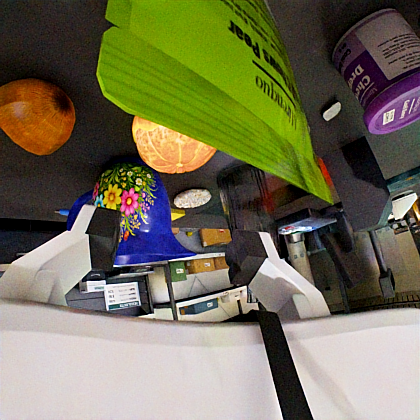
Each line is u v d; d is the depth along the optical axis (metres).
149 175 0.262
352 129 0.305
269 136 0.054
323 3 0.128
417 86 0.115
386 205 0.312
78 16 0.111
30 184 0.271
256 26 0.058
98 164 0.273
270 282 0.084
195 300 1.858
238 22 0.051
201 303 1.940
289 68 0.076
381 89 0.133
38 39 0.117
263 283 0.087
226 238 2.504
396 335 0.056
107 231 0.072
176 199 0.415
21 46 0.119
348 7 0.133
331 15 0.137
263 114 0.056
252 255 0.083
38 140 0.130
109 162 0.275
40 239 1.164
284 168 0.054
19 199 0.300
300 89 0.213
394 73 0.126
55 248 0.058
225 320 2.488
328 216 0.868
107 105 0.186
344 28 0.147
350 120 0.280
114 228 0.074
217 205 0.533
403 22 0.133
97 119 0.199
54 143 0.141
